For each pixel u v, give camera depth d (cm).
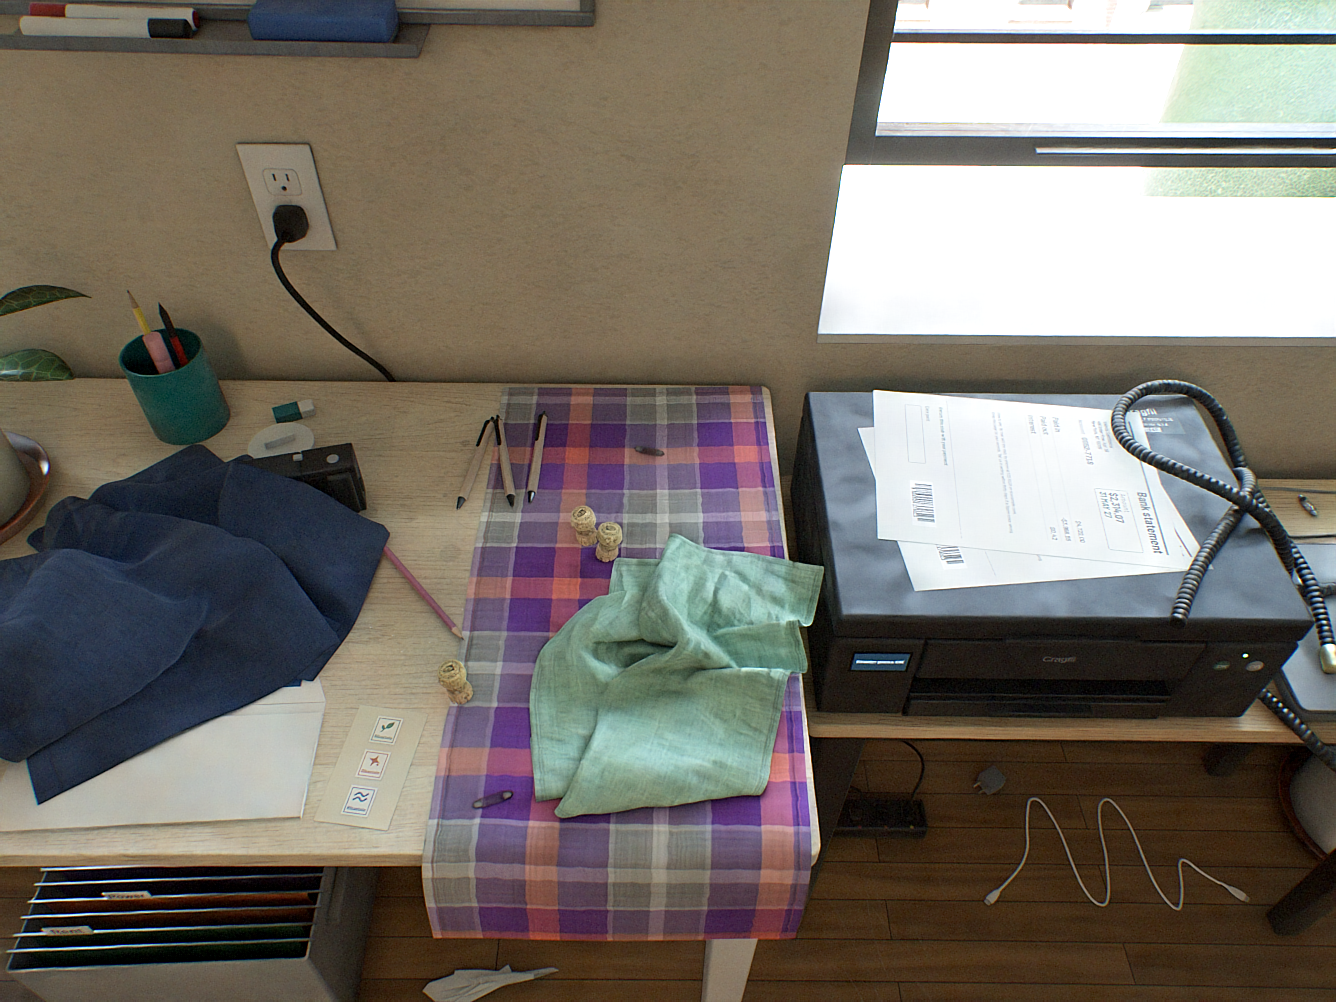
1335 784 149.6
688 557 94.9
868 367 115.9
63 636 81.4
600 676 85.6
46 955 119.8
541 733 83.6
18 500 99.7
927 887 150.4
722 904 78.7
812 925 146.3
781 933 82.1
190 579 87.5
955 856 153.7
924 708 97.2
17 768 81.0
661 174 98.3
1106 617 88.0
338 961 129.9
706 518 100.8
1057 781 162.6
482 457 106.6
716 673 85.1
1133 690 96.6
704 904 78.6
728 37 88.8
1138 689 96.7
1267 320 114.8
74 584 83.7
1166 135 115.4
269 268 106.3
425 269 106.3
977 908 148.4
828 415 105.8
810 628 102.8
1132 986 141.3
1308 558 111.1
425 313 110.5
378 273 106.7
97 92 92.6
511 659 88.9
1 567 90.0
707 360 115.2
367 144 96.1
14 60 90.6
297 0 83.1
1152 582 90.8
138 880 123.8
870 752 165.6
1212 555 91.4
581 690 86.4
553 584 94.7
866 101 112.0
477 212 101.4
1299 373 116.6
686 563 93.3
